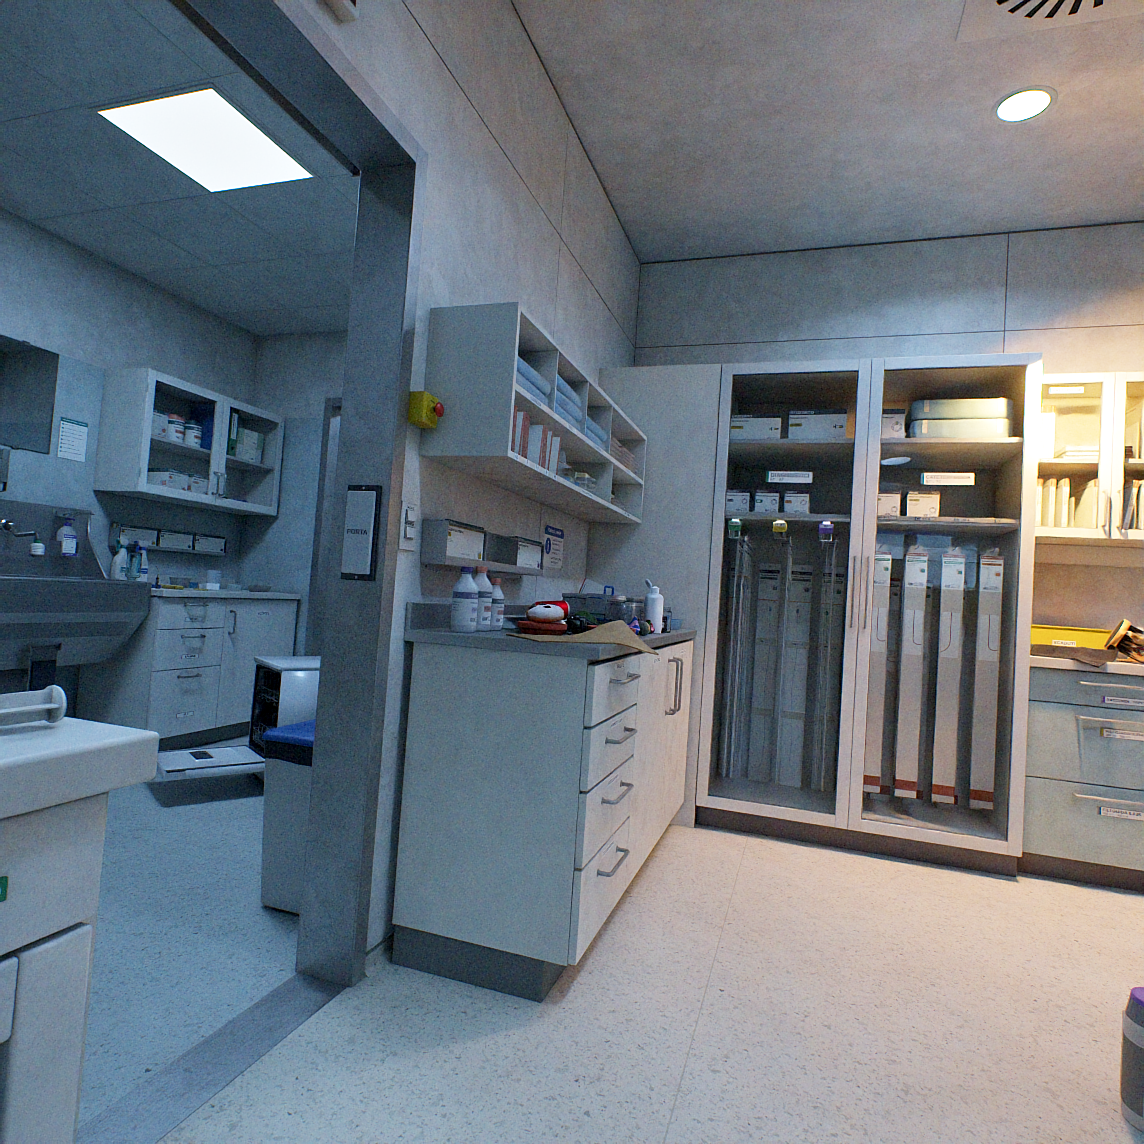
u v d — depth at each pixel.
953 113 2.811
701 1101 1.488
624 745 2.138
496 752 1.871
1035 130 2.876
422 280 1.972
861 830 3.058
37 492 3.723
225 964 1.882
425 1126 1.368
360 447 1.902
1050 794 2.917
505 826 1.851
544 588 2.997
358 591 1.877
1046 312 3.555
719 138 3.059
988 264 3.650
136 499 4.268
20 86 2.571
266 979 1.825
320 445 4.890
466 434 1.956
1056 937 2.390
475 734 1.893
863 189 3.356
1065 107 2.737
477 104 2.221
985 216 3.511
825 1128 1.435
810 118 2.896
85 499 3.970
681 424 3.416
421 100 1.921
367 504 1.861
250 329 4.986
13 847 0.477
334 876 1.848
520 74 2.509
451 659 1.929
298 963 1.866
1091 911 2.630
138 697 3.808
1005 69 2.570
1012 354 2.986
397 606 1.937
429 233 1.994
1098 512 3.113
